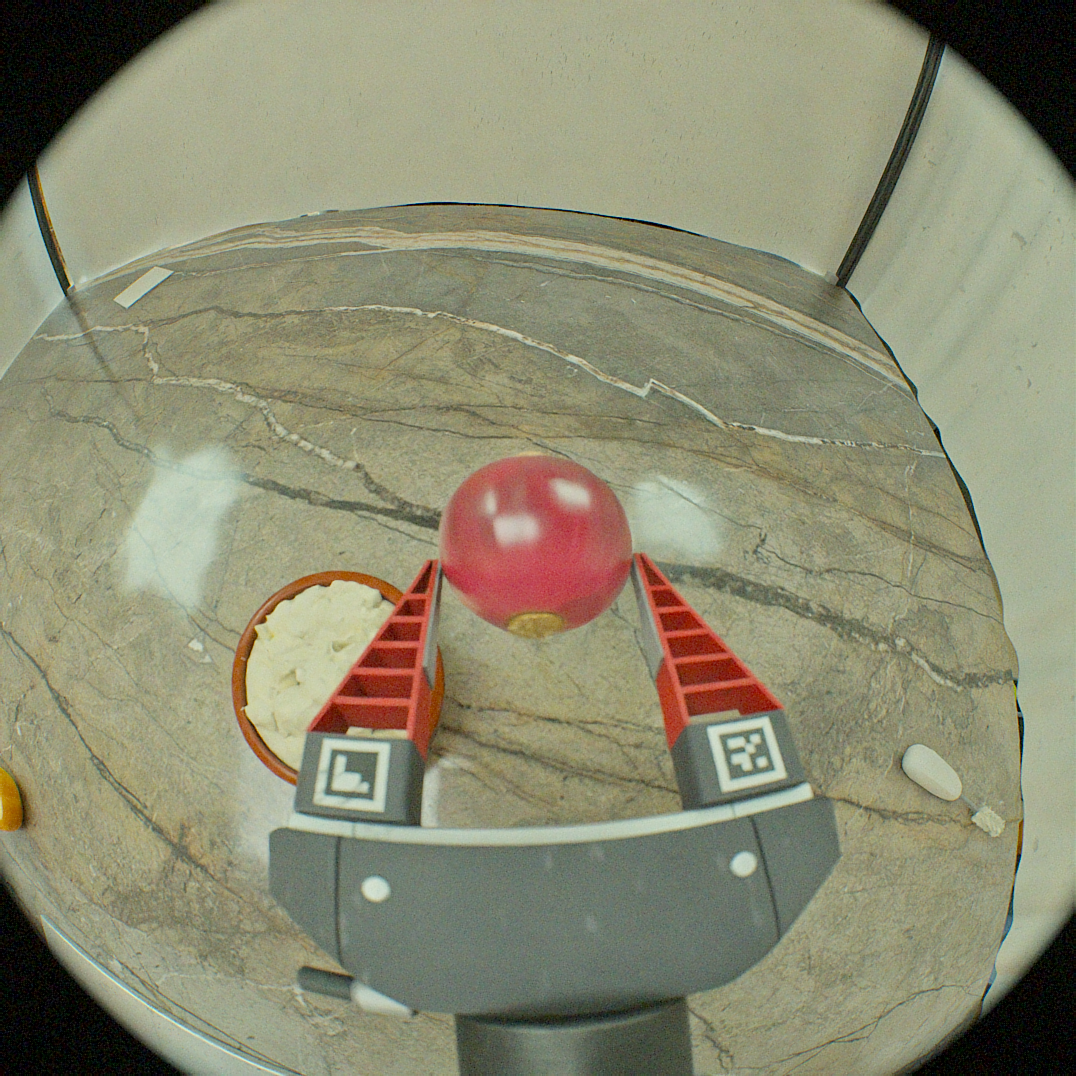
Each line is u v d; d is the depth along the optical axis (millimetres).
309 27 241
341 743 103
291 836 79
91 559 254
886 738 258
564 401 370
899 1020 122
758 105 375
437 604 150
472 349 393
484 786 231
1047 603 255
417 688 118
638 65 358
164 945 130
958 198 285
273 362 370
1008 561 327
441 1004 55
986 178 216
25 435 304
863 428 414
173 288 450
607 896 74
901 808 230
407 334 398
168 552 269
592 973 61
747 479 353
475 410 356
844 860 214
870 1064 96
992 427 345
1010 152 144
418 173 527
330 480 313
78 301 469
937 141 270
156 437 318
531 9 275
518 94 410
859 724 263
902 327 496
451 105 423
